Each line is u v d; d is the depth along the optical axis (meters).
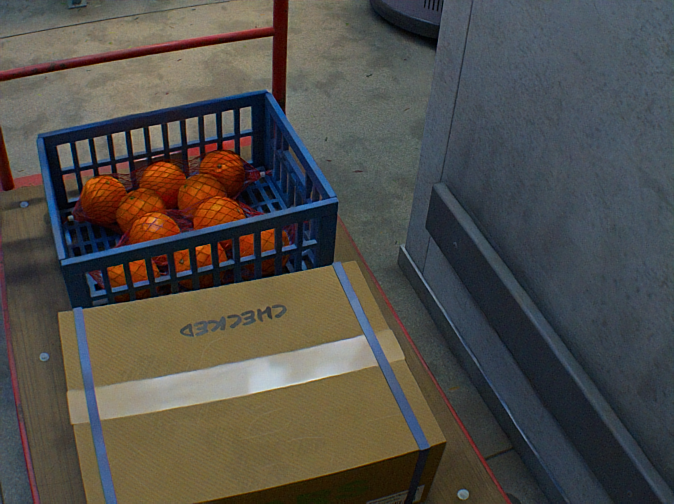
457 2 1.126
